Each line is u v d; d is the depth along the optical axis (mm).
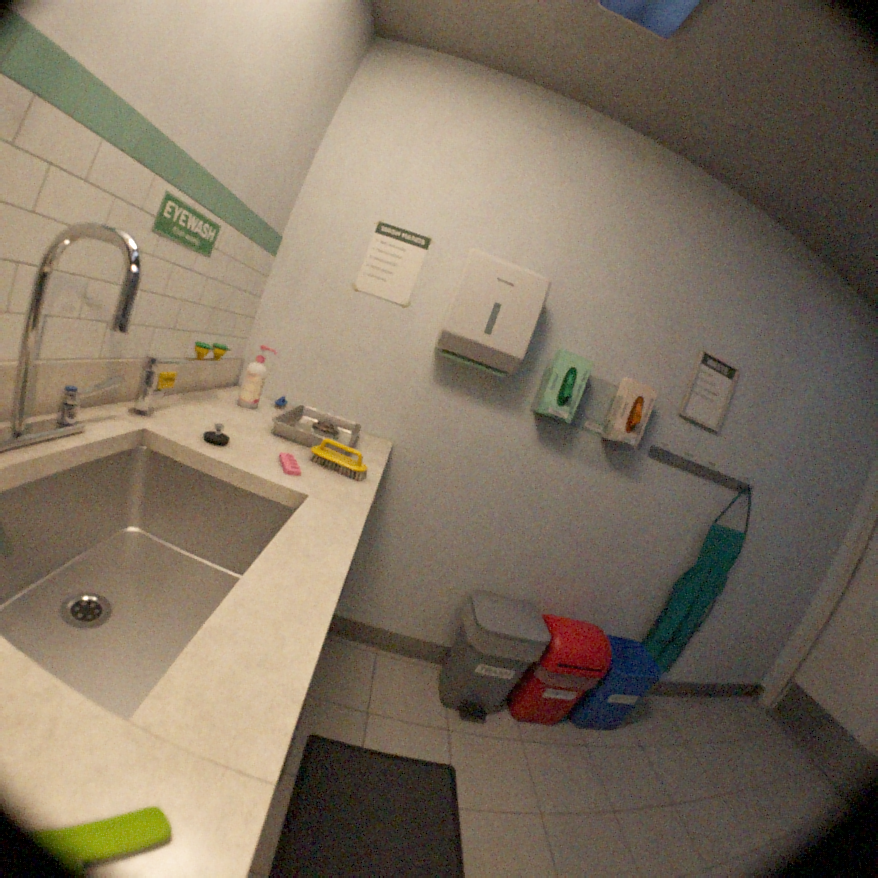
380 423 1307
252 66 653
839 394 1335
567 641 1186
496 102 1158
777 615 1494
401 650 1431
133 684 363
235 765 182
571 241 1234
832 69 479
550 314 1268
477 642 1137
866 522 1331
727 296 1267
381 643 1424
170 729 185
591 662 1158
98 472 537
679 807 840
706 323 1280
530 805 847
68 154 368
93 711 165
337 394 1290
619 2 639
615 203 1216
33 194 343
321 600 398
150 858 96
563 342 1282
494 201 1211
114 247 546
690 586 1385
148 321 721
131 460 625
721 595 1452
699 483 1367
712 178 1200
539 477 1345
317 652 320
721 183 1203
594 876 592
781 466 1372
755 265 1250
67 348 518
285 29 670
